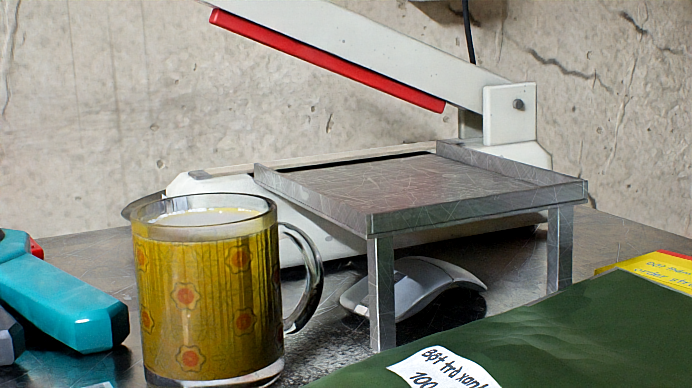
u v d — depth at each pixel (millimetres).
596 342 489
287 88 961
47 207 882
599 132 1141
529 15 1067
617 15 1119
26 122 860
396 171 721
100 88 882
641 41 1142
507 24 1057
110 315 587
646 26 1141
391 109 1016
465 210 578
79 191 892
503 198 588
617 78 1137
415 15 1007
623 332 496
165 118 914
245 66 938
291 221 722
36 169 872
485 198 583
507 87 803
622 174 1168
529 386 433
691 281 659
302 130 976
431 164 741
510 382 437
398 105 1018
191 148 930
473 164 727
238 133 948
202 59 918
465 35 1037
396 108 1018
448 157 759
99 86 882
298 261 731
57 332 598
